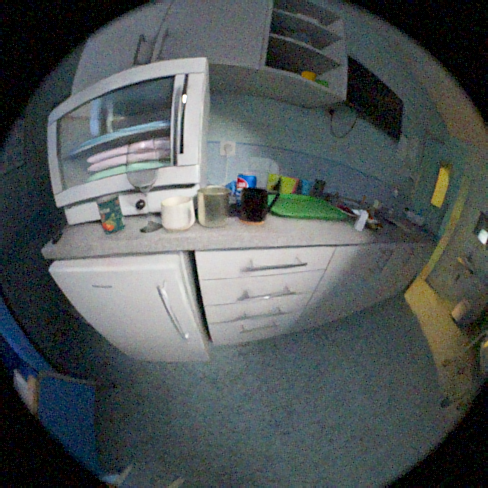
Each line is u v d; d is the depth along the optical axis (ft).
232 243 1.252
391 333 3.290
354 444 1.040
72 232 1.030
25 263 0.991
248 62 0.905
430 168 2.719
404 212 3.871
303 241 1.397
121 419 1.184
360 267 2.174
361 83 1.442
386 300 4.458
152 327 1.613
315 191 2.822
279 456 1.166
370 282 2.652
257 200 1.224
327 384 2.411
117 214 1.009
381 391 1.939
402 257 2.529
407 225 2.709
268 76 1.145
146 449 0.853
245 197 1.234
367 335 3.365
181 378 2.371
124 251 1.057
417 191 3.653
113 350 2.377
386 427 1.070
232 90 1.668
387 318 3.784
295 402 2.146
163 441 1.148
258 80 1.285
